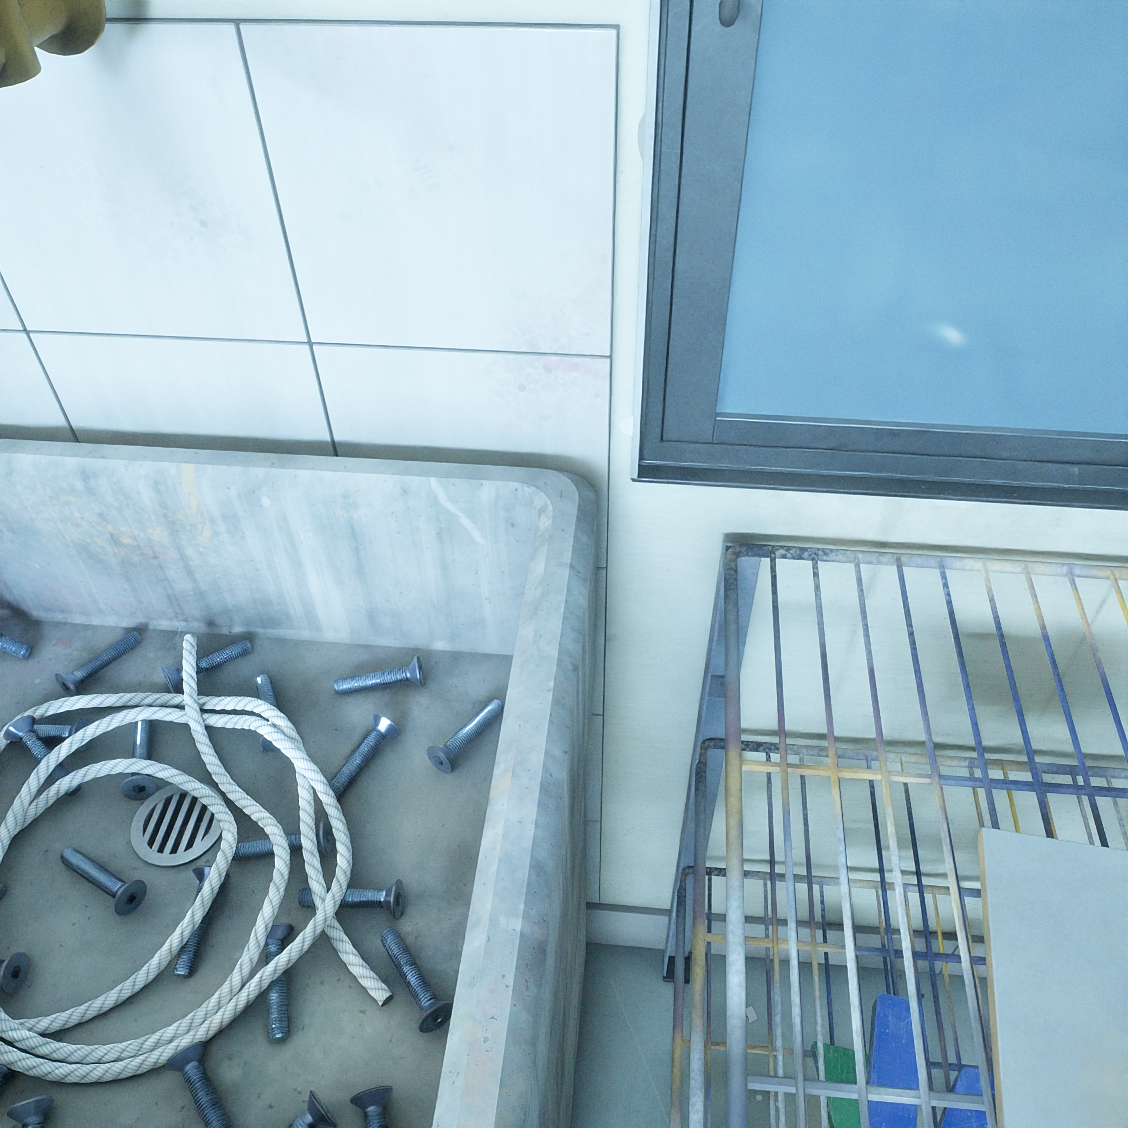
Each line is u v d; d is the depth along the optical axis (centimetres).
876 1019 73.0
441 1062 57.7
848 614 81.2
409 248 60.6
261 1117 55.8
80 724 71.7
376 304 63.8
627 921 124.9
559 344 64.6
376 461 68.9
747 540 76.3
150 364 69.1
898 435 69.7
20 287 65.5
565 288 61.6
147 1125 55.5
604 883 120.2
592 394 67.2
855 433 70.0
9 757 72.3
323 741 72.9
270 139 56.5
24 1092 56.7
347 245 60.9
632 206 57.8
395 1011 59.7
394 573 73.5
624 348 64.9
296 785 70.4
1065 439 68.5
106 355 68.9
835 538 75.2
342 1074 57.3
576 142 54.9
